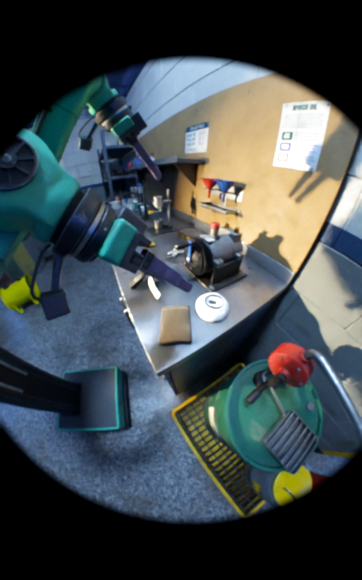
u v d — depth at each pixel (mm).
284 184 369
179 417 733
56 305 100
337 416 420
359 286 301
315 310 461
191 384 851
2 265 82
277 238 479
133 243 122
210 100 379
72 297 1571
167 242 719
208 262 416
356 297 317
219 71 278
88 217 90
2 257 77
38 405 371
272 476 334
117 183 2119
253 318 533
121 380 848
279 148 318
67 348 1100
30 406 335
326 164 241
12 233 81
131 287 447
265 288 488
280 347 327
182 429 681
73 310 1428
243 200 532
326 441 477
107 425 581
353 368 353
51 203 68
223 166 528
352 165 201
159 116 713
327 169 246
